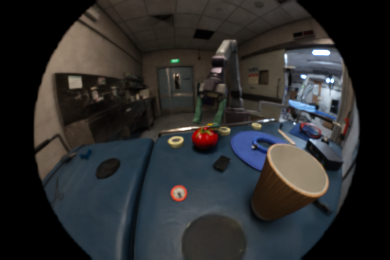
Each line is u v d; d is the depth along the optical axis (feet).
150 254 0.172
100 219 0.236
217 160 0.772
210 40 7.544
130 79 6.700
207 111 14.216
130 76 6.283
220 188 0.559
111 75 3.949
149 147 1.095
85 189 0.366
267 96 6.339
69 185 0.295
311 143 0.678
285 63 3.738
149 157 0.967
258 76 6.702
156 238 0.259
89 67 2.001
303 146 0.826
